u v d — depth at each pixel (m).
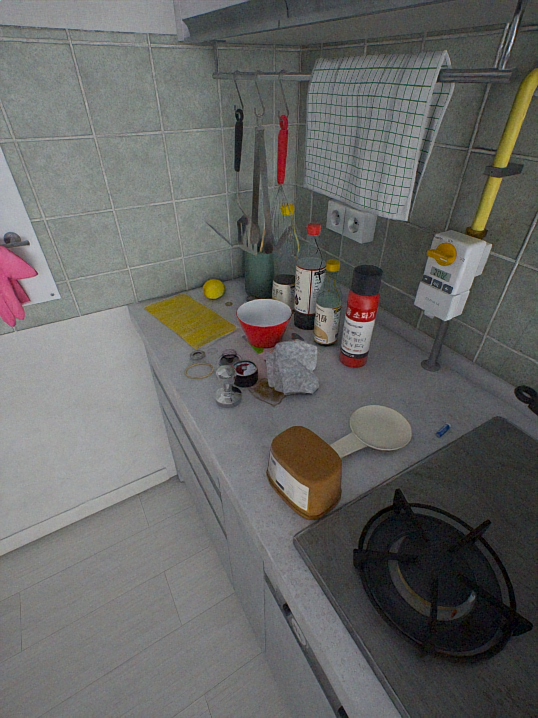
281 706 1.055
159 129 0.926
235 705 1.057
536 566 0.518
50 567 1.351
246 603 1.023
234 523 0.808
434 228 0.813
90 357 1.153
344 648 0.451
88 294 1.050
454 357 0.857
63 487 1.372
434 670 0.429
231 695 1.073
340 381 0.840
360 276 0.744
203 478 1.002
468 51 0.654
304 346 0.851
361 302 0.770
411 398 0.795
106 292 1.072
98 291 1.059
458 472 0.638
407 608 0.474
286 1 0.540
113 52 0.811
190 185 1.033
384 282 0.989
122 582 1.308
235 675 1.107
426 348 0.920
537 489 0.612
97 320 1.102
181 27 0.817
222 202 1.103
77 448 1.311
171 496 1.571
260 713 1.044
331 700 0.545
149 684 1.094
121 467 1.465
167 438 1.508
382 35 0.741
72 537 1.436
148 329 1.016
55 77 0.786
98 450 1.363
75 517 1.473
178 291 1.185
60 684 1.097
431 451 0.683
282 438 0.598
